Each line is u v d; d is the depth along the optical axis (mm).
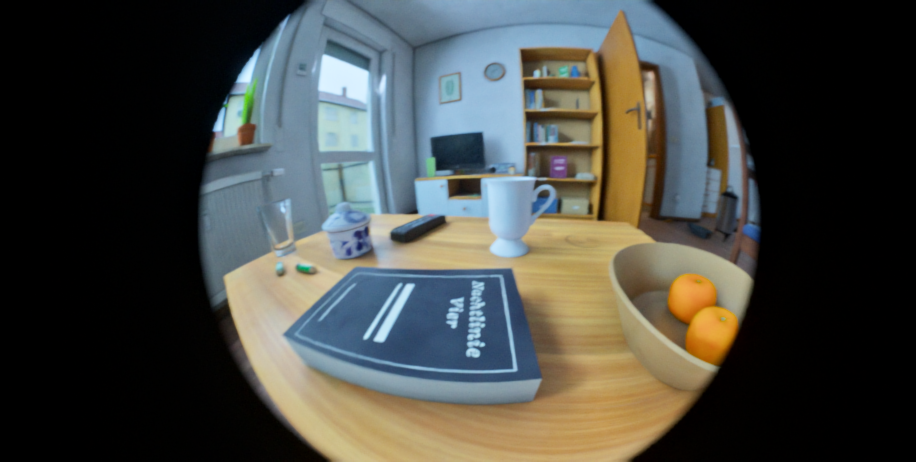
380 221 540
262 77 467
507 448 57
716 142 1417
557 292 196
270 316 126
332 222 267
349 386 87
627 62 869
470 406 86
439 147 2034
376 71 1498
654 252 154
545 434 62
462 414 80
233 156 434
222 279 343
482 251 315
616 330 128
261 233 623
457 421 75
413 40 1705
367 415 69
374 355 88
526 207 269
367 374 81
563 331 141
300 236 973
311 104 945
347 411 67
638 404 60
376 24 1167
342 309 124
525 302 185
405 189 2203
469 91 1938
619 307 105
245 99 370
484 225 458
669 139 1424
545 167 1976
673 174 1530
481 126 2039
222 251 368
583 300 176
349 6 755
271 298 156
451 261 283
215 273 301
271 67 465
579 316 155
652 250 155
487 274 181
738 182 1172
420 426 70
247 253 528
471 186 2277
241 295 135
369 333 105
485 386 78
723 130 1154
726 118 979
